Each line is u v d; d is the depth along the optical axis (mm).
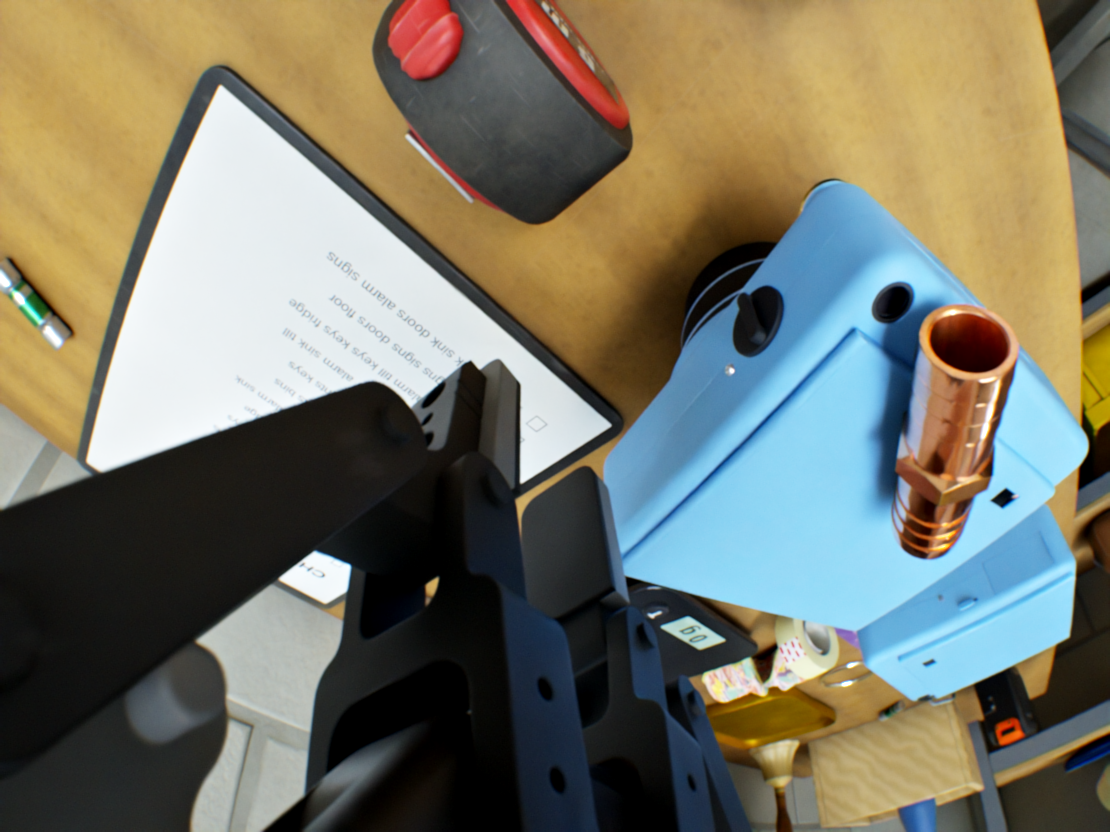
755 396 119
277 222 188
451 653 54
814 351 108
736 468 126
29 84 143
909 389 108
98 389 251
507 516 76
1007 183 171
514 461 91
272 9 142
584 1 145
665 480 142
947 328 93
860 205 108
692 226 194
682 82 160
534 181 121
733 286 180
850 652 478
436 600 60
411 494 68
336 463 51
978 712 769
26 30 129
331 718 59
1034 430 122
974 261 195
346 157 177
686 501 138
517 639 53
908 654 226
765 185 182
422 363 234
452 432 87
